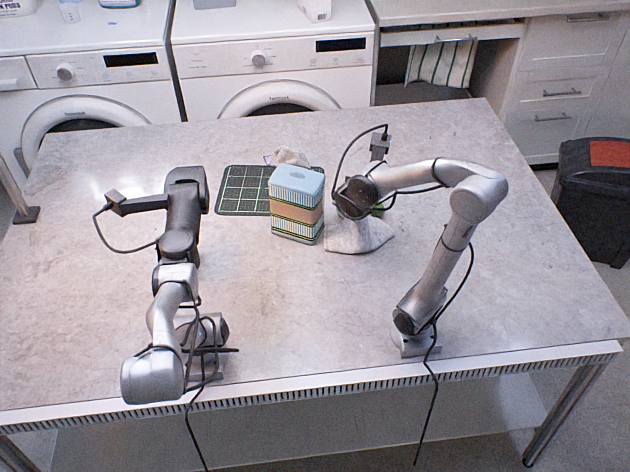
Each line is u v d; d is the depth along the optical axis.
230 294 1.284
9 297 1.290
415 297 1.078
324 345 1.180
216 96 1.941
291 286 1.297
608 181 2.019
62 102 1.863
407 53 2.768
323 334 1.200
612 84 2.370
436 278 1.001
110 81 1.848
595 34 2.196
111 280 1.321
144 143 1.717
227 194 1.533
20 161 2.006
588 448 1.774
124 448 1.570
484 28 2.115
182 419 1.629
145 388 0.708
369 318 1.228
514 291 1.274
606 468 1.728
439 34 2.111
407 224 1.438
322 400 1.664
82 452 1.564
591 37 2.204
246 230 1.434
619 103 2.458
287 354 1.166
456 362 1.148
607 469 1.726
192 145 1.705
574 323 1.208
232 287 1.299
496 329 1.201
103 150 1.695
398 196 1.517
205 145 1.703
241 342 1.189
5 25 1.860
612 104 2.458
